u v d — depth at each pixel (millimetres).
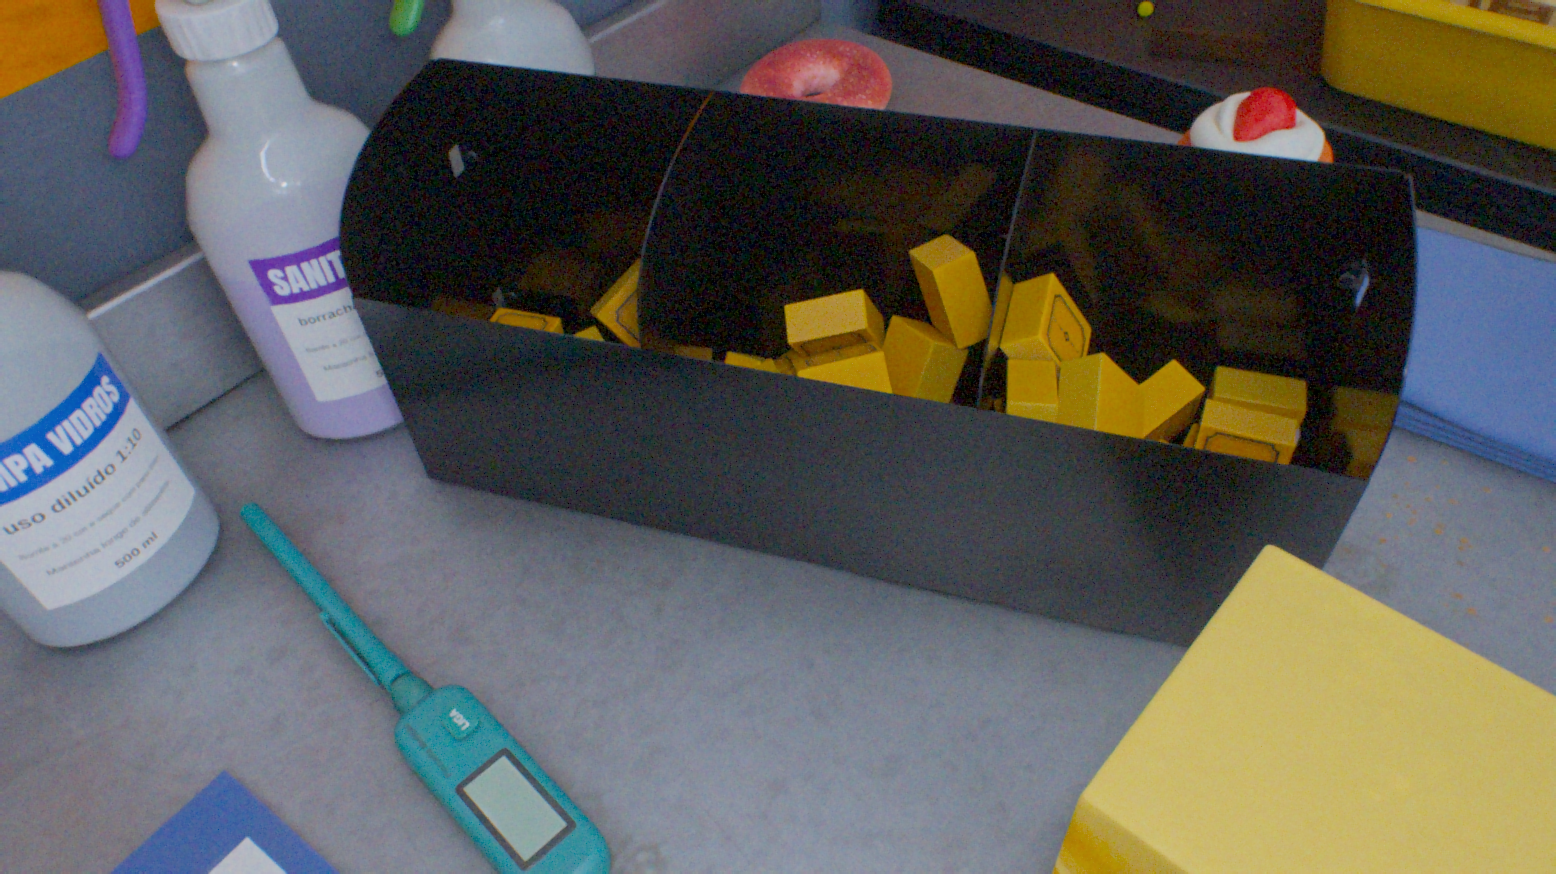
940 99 665
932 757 366
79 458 367
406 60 526
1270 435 369
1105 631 398
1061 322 381
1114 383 359
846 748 370
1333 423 359
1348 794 200
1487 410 449
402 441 481
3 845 359
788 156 393
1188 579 363
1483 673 216
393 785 368
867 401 348
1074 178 365
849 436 363
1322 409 377
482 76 408
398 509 453
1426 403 448
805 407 359
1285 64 677
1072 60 707
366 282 395
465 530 444
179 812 361
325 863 347
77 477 369
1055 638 397
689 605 414
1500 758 204
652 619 410
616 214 438
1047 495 354
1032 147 349
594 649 402
